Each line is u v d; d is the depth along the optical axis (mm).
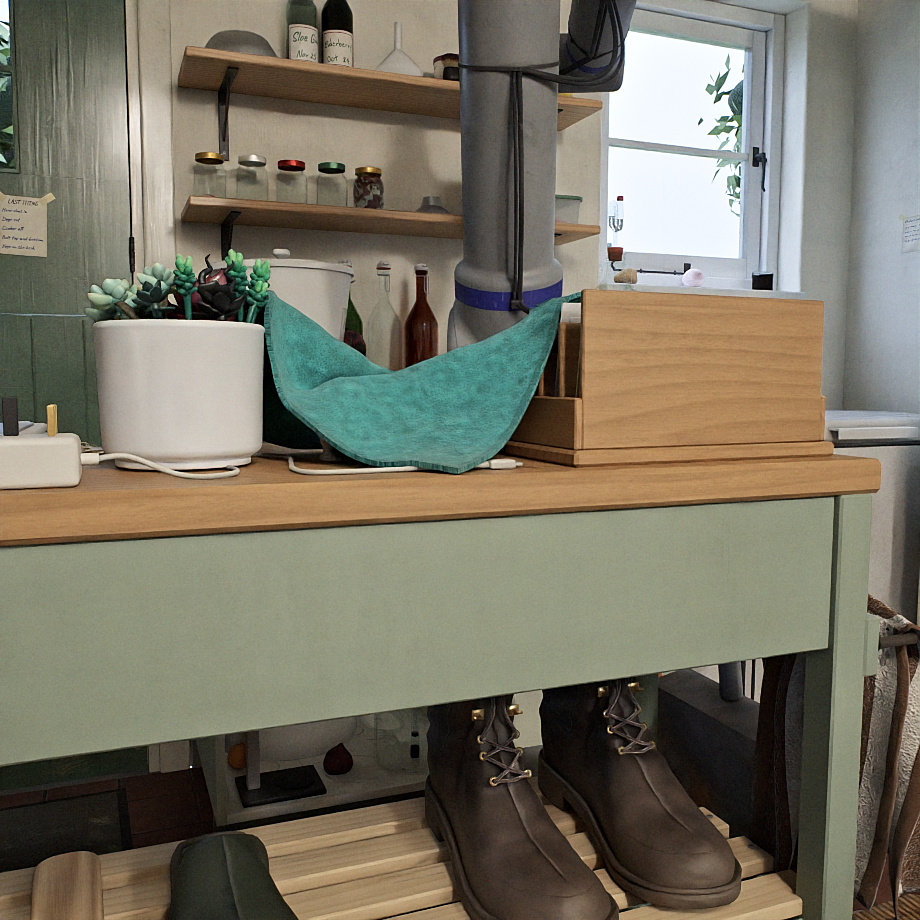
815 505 705
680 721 1040
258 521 534
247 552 542
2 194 1910
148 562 521
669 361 672
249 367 621
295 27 2029
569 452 647
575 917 673
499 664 612
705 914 740
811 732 745
